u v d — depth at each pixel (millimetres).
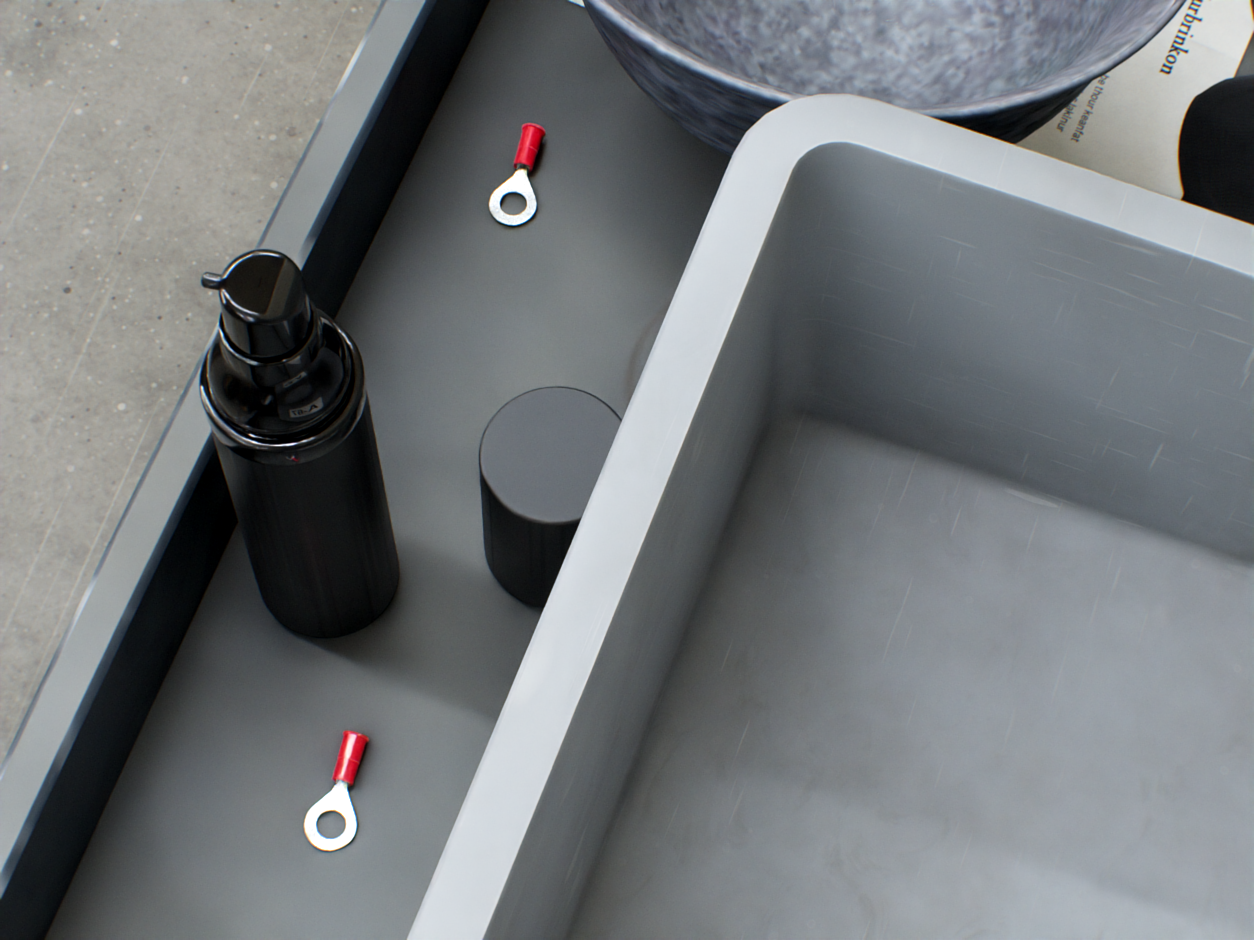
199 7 1596
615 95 612
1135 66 618
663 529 448
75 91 1567
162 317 1498
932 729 539
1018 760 536
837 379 550
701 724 539
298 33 1588
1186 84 616
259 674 546
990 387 528
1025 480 559
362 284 588
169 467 520
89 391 1476
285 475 467
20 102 1563
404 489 566
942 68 591
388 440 571
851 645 547
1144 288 473
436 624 552
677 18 588
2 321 1495
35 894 503
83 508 1443
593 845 510
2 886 482
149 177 1540
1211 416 505
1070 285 482
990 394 531
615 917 520
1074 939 519
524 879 422
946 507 562
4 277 1508
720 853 527
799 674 544
